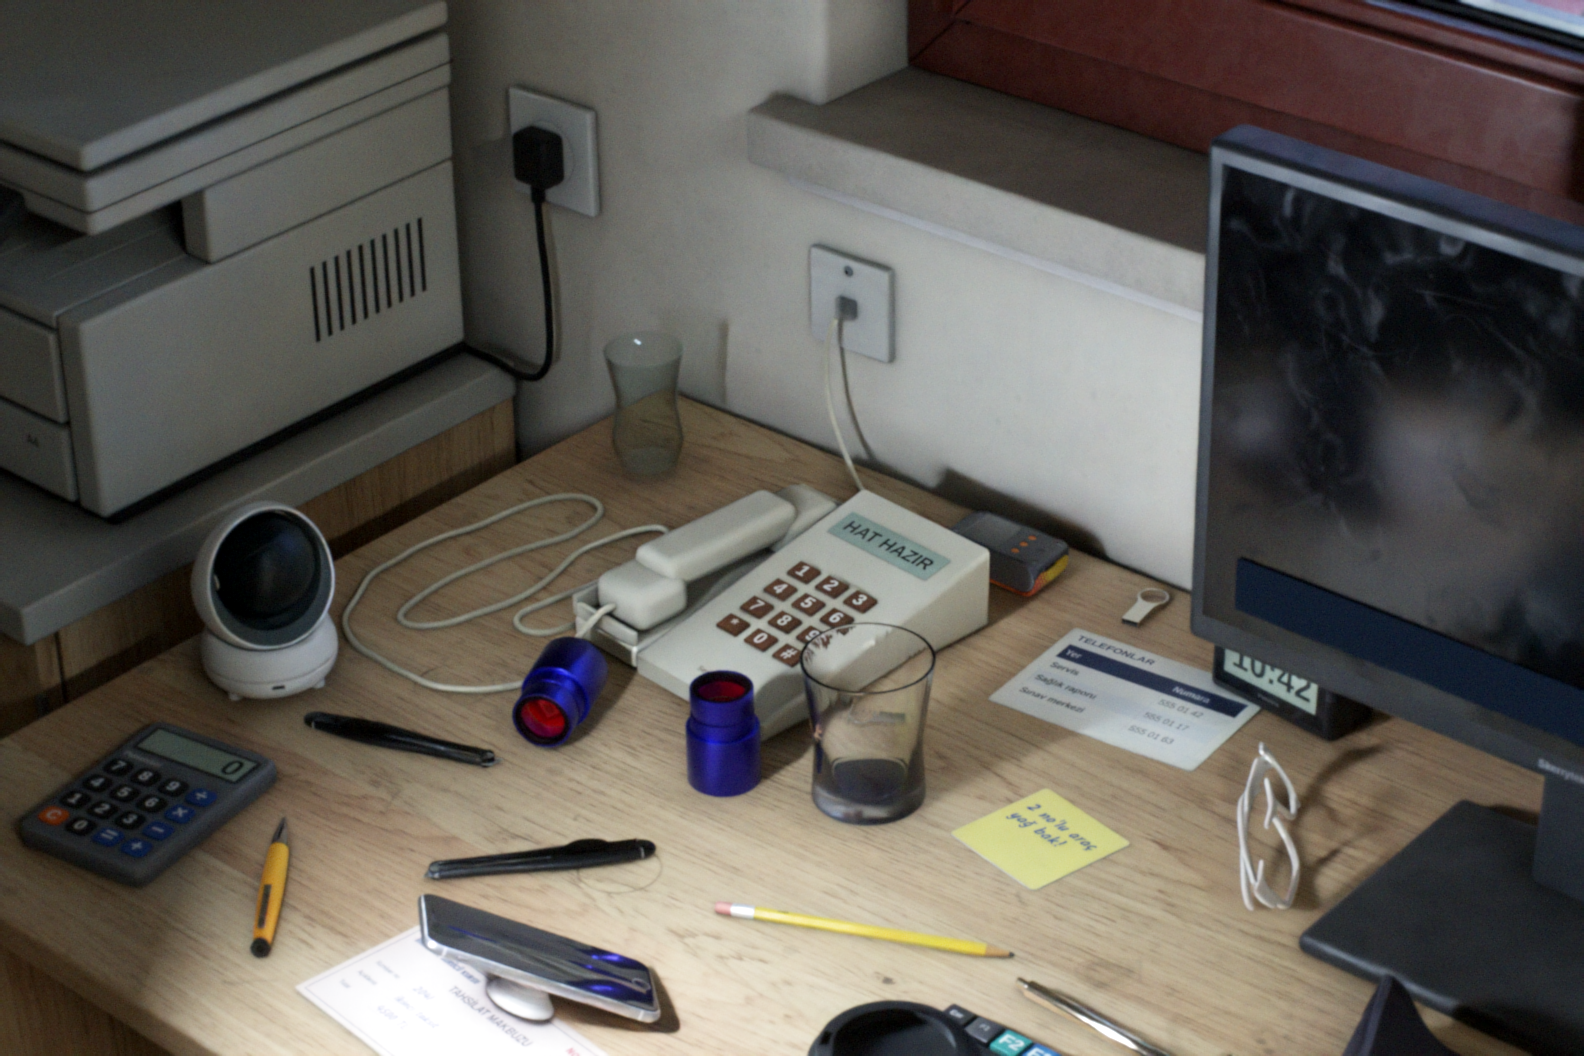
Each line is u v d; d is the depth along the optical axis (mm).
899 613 2173
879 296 2357
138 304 2358
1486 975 1876
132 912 1975
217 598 2130
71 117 2314
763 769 2097
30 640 2331
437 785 2087
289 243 2452
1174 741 2114
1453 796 2055
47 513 2435
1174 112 2247
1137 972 1911
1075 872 1997
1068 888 1983
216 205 2385
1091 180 2213
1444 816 2013
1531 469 1793
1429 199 1780
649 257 2509
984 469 2366
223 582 2129
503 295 2637
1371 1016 1772
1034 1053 1815
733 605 2207
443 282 2591
